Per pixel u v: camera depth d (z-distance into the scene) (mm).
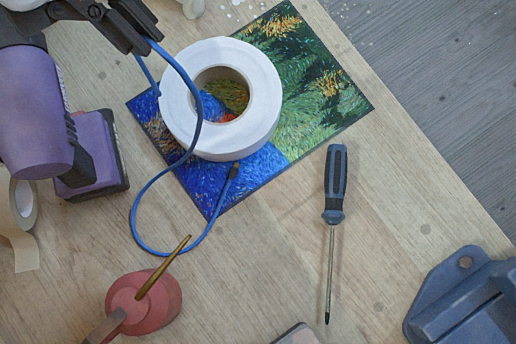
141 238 676
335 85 712
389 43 1681
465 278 648
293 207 682
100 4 343
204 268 668
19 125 463
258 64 660
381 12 1702
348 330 653
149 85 715
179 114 650
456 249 671
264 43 724
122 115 707
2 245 675
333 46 724
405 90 1651
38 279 667
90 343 527
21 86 472
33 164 464
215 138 644
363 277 665
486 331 571
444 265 651
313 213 680
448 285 647
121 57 723
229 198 683
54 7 328
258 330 653
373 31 1690
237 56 663
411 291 661
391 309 657
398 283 663
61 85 501
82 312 659
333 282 664
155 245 674
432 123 1630
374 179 688
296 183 688
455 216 678
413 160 693
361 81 714
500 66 1664
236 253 671
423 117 1634
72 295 663
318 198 684
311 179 689
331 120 702
